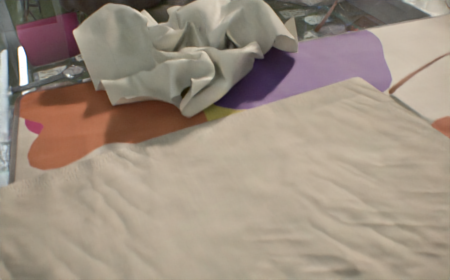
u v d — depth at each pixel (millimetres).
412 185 239
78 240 216
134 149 270
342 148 265
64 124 295
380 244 208
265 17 329
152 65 341
